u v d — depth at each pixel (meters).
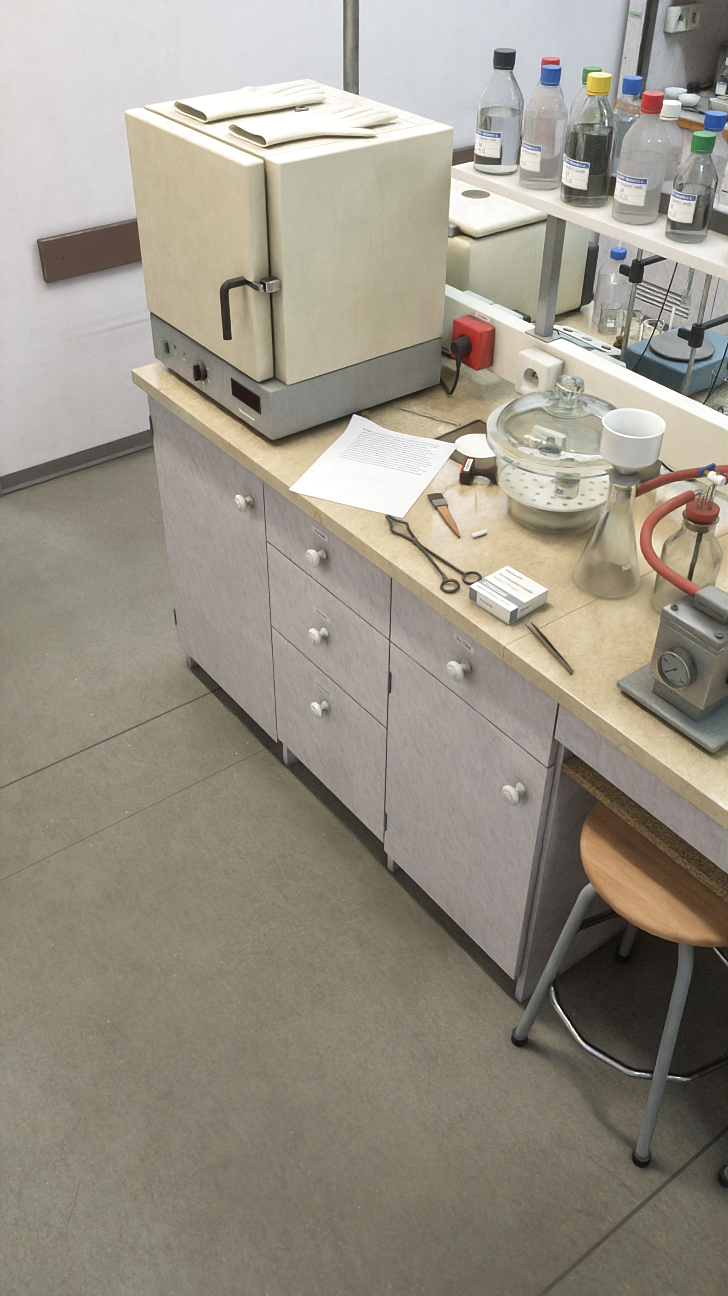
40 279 3.211
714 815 1.402
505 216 2.313
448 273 2.339
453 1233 1.769
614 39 4.058
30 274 3.185
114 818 2.445
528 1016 1.968
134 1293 1.697
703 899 1.600
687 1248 1.754
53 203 3.121
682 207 1.617
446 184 2.006
